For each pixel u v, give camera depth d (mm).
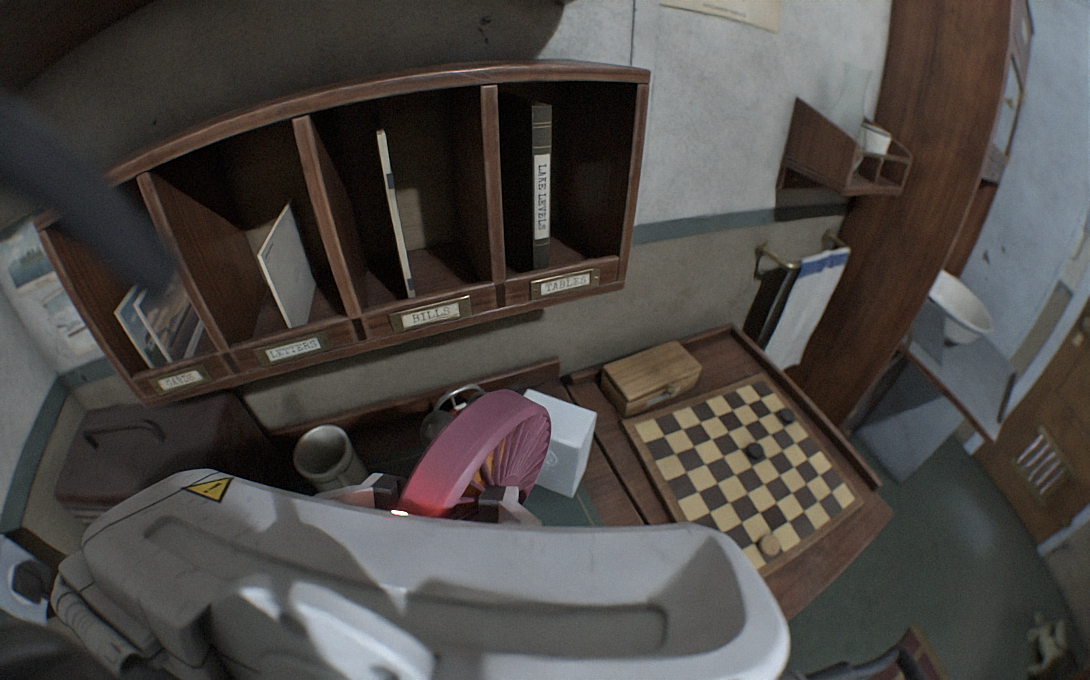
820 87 480
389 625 54
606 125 314
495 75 221
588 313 608
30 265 202
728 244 633
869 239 678
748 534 417
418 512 133
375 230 395
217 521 84
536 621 70
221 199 279
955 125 386
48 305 240
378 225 393
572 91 349
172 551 65
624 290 606
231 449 341
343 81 263
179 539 71
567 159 404
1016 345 600
